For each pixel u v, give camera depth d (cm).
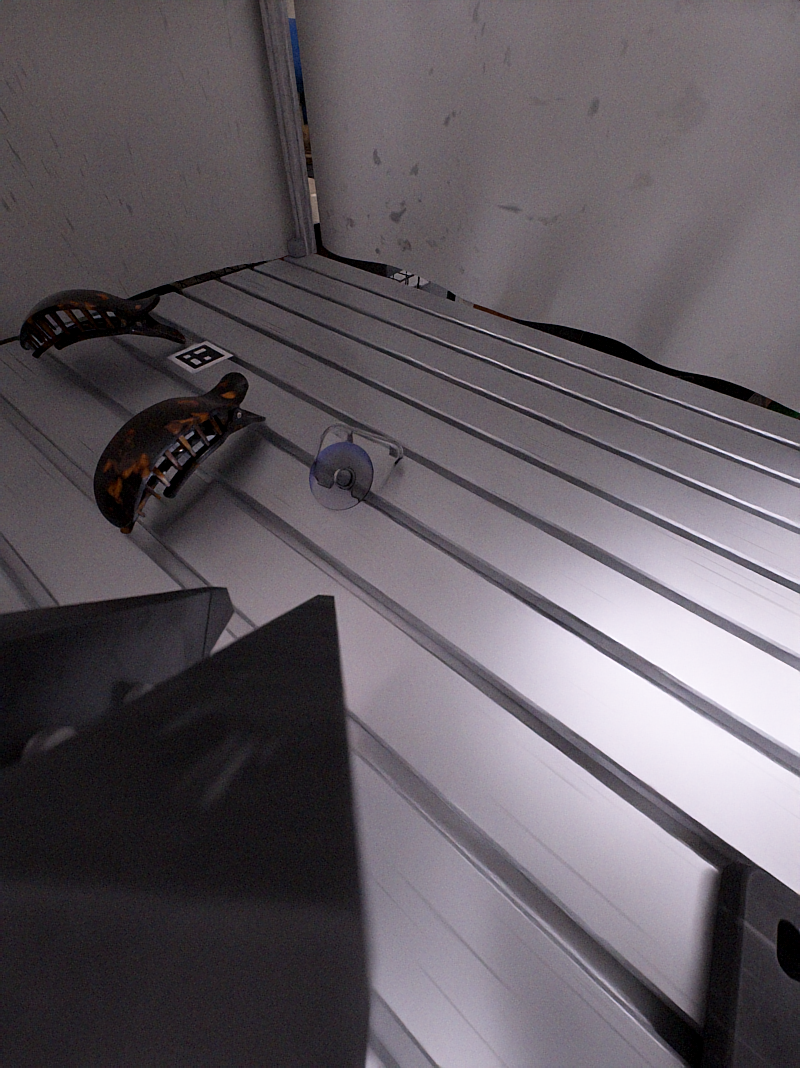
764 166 25.5
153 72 33.0
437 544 22.5
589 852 13.0
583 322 39.5
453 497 23.5
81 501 21.7
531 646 17.6
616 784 15.3
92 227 34.3
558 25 26.4
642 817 13.7
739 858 13.3
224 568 19.4
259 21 36.2
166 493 20.4
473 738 15.1
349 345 35.3
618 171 30.3
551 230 34.3
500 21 28.3
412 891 12.2
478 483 24.4
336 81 38.0
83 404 27.5
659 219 31.2
